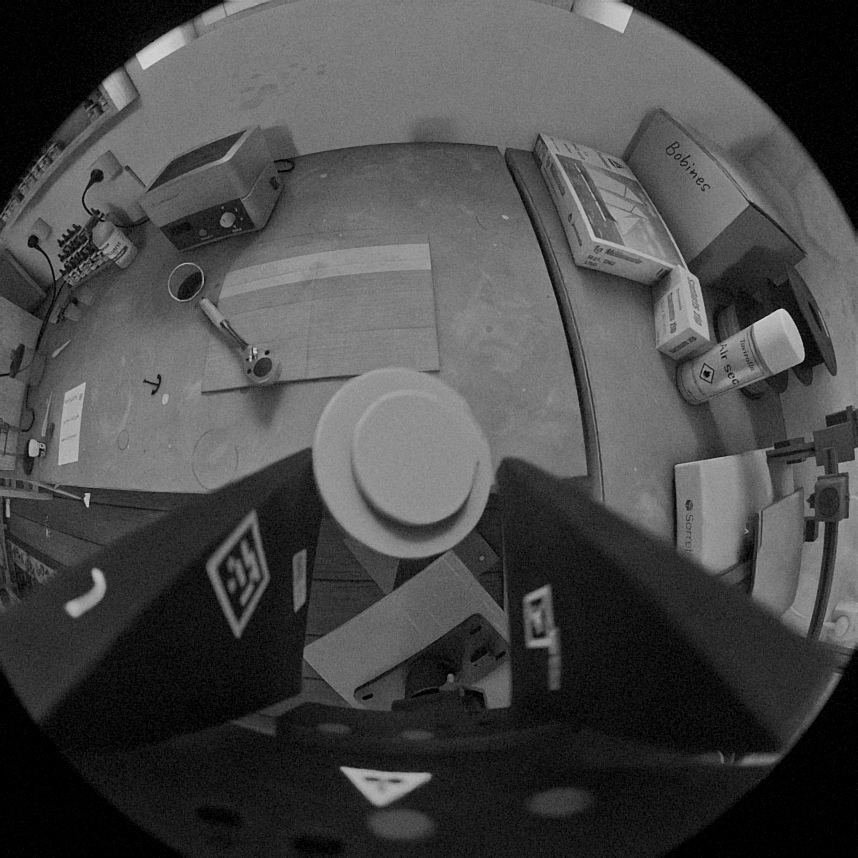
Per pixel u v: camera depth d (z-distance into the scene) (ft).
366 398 0.290
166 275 1.157
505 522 0.287
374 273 1.127
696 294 0.921
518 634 0.213
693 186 0.784
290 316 1.090
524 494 0.244
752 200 0.483
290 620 0.192
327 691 3.116
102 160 0.546
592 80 0.679
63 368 1.065
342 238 1.176
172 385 1.052
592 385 1.084
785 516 0.637
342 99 0.956
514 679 0.199
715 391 0.902
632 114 0.823
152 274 1.163
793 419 1.032
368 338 1.078
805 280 0.658
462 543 3.468
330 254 1.144
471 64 0.746
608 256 1.060
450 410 0.318
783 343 0.484
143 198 0.694
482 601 0.999
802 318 0.549
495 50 0.627
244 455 1.013
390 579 3.381
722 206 0.675
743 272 0.981
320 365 1.058
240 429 1.028
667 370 1.112
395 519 0.262
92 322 1.118
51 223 0.668
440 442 0.302
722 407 1.097
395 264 1.136
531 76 0.772
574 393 1.076
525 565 0.224
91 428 1.008
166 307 1.120
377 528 0.263
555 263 1.197
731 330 1.054
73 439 0.992
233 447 1.017
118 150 0.602
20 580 2.672
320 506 0.286
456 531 0.300
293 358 1.061
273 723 2.944
